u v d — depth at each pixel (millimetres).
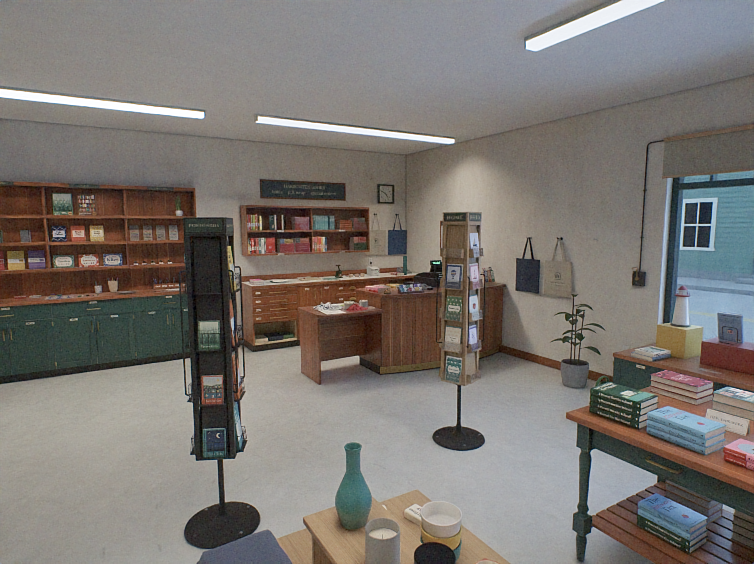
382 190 7733
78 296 5450
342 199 7368
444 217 3524
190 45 3125
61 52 3241
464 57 3368
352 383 5092
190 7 2585
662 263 4475
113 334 5595
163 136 6013
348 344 5514
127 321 5658
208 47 3161
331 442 3702
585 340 5227
